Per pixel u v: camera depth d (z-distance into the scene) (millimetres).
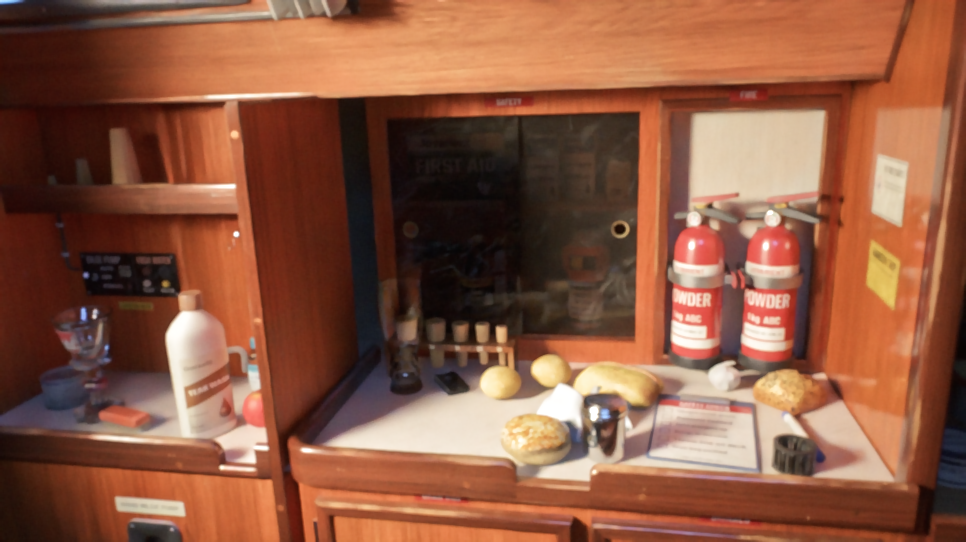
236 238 1373
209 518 1143
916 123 926
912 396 906
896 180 988
